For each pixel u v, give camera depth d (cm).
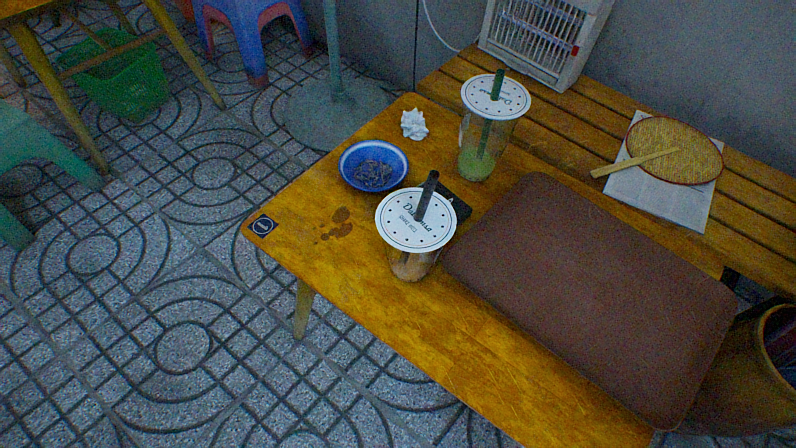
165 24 118.9
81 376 98.4
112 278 111.8
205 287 112.0
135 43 116.6
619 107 99.4
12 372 97.9
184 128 141.7
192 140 139.0
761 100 87.8
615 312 60.2
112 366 100.0
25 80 149.9
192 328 106.0
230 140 139.9
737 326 78.0
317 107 144.1
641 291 62.2
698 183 86.3
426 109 80.6
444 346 56.6
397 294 60.2
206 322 107.0
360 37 153.1
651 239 65.0
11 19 90.0
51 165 130.5
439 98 98.6
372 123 77.8
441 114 80.1
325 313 110.2
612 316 59.9
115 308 107.5
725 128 95.9
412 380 102.4
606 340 57.9
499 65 105.0
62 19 169.8
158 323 106.1
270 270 115.8
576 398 53.9
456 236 65.9
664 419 52.2
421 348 56.3
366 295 59.8
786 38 78.7
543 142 91.7
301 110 144.0
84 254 115.0
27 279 110.3
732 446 98.2
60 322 104.8
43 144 108.5
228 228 122.0
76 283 110.5
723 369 75.9
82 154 133.4
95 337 103.3
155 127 141.2
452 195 67.7
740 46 83.9
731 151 93.8
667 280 63.5
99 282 111.0
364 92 150.2
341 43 162.1
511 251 64.6
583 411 53.1
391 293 60.2
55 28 166.5
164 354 102.2
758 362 69.4
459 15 120.7
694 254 66.6
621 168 87.3
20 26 96.8
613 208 70.5
